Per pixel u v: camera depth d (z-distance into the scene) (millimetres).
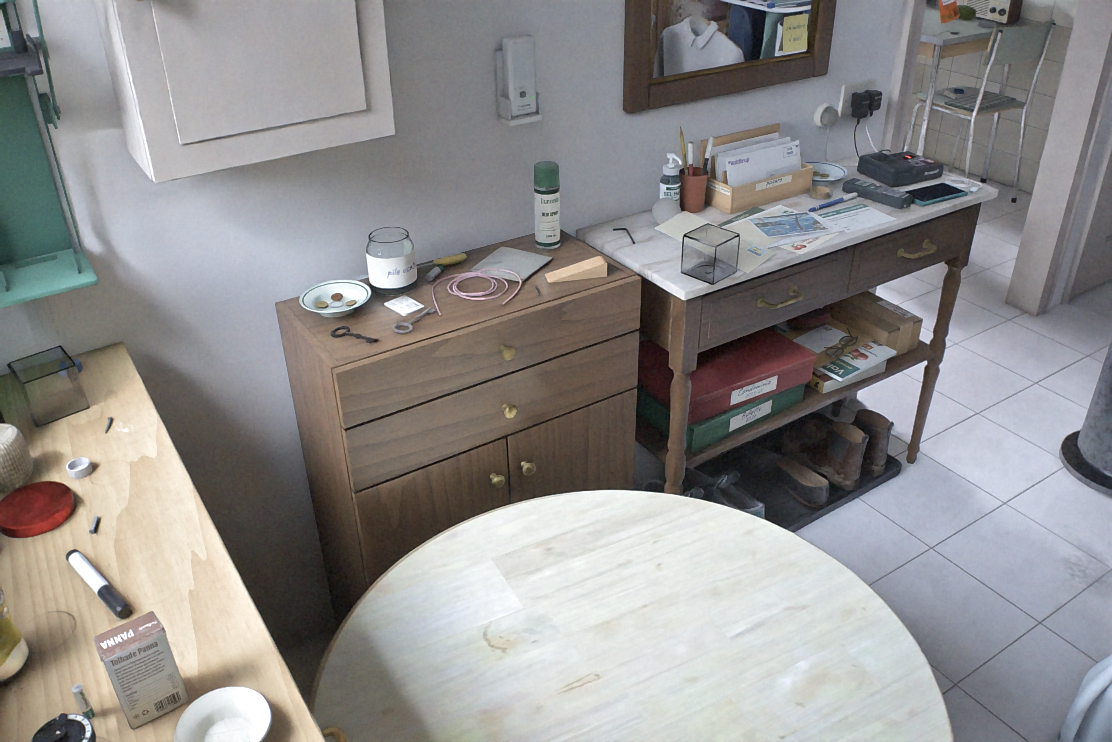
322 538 1908
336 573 1893
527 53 1670
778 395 2102
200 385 1654
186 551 1098
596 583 1492
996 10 4031
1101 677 1617
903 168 2136
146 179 1449
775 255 1837
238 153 1324
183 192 1489
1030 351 3073
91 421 1336
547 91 1782
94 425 1327
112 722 888
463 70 1667
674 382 1868
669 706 1284
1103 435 2420
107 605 1007
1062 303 3362
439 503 1686
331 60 1336
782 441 2613
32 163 1344
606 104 1871
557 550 1559
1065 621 2052
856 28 2166
